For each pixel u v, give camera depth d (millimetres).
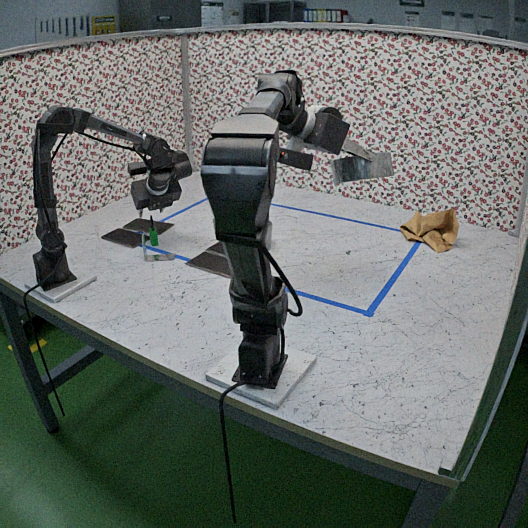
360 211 1526
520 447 1403
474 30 5452
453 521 1175
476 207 1400
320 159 1643
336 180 966
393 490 1320
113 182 1631
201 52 1716
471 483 1300
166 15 4604
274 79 720
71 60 1317
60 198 1440
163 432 1578
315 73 1514
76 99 1385
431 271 1151
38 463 1390
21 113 1219
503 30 5219
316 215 1496
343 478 1384
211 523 1233
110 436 1545
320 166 1655
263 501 1312
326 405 748
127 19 4577
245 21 6659
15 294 1156
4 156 1209
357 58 1412
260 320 746
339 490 1340
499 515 1158
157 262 1220
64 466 1395
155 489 1344
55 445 1479
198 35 1689
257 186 537
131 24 4579
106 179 1598
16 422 1559
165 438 1552
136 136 1088
